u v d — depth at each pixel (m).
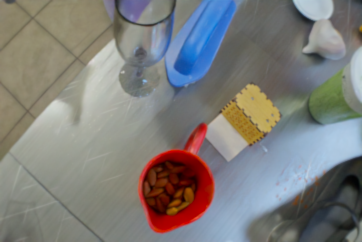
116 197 0.448
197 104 0.489
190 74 0.458
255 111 0.449
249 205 0.470
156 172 0.440
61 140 0.453
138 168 0.460
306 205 0.479
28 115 1.305
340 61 0.539
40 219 0.427
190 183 0.432
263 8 0.537
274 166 0.486
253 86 0.469
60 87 1.346
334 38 0.487
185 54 0.424
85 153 0.454
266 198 0.475
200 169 0.396
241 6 0.532
